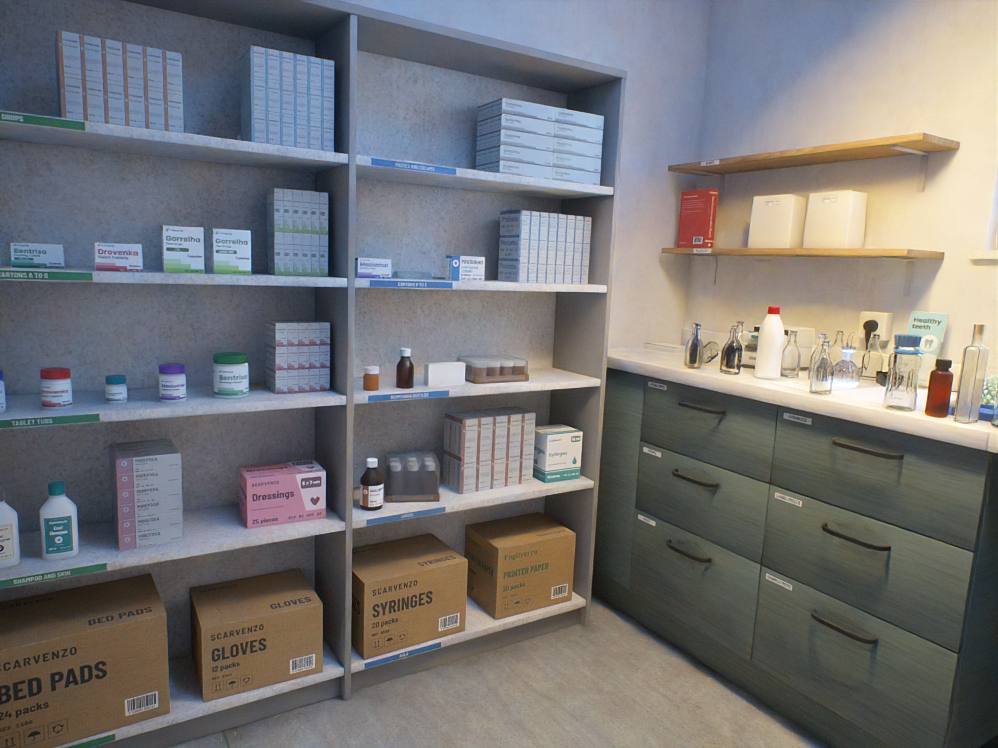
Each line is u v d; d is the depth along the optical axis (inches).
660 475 86.94
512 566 86.33
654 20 97.72
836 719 70.75
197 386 71.87
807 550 69.98
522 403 94.91
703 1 101.97
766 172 96.35
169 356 70.50
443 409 88.46
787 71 92.86
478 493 83.20
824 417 67.71
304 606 71.94
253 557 78.37
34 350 64.33
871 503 64.14
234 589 74.93
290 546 80.49
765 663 74.94
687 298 109.60
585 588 92.68
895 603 62.70
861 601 65.42
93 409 59.67
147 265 68.16
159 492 64.05
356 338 80.79
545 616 89.25
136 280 58.65
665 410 85.68
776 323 76.50
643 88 98.58
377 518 74.22
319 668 73.73
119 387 61.87
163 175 67.68
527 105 78.10
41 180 62.60
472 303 88.28
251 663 69.90
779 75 93.91
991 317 73.87
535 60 76.64
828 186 88.73
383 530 86.61
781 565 72.65
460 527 92.69
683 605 84.69
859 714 66.12
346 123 66.60
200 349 71.96
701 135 105.68
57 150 62.88
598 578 101.96
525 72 81.56
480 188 83.58
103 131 55.75
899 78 80.68
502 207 88.41
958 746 61.51
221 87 69.17
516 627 88.35
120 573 71.25
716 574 80.09
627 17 95.17
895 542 62.44
